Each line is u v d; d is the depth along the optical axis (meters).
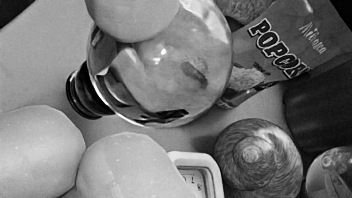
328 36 0.385
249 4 0.509
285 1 0.342
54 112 0.098
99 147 0.093
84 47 0.325
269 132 0.404
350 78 0.563
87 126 0.300
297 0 0.342
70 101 0.290
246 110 0.525
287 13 0.349
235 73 0.397
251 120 0.416
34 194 0.091
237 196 0.409
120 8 0.086
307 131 0.604
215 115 0.457
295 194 0.410
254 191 0.400
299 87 0.635
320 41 0.384
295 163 0.404
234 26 0.588
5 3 0.939
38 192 0.092
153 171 0.089
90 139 0.298
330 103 0.575
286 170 0.399
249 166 0.368
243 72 0.395
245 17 0.529
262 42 0.373
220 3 0.513
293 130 0.617
